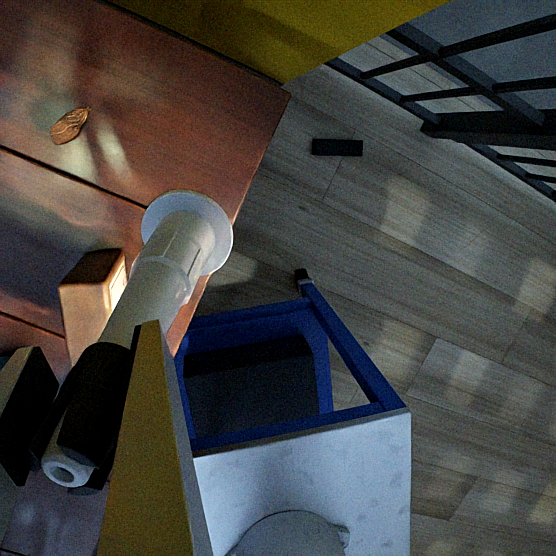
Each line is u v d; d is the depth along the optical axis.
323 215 1.218
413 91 1.164
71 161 0.383
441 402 1.444
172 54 0.372
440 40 1.139
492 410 1.489
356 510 0.656
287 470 0.616
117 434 0.099
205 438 0.628
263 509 0.629
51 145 0.377
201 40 0.933
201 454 0.594
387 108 1.167
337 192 1.207
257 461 0.605
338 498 0.644
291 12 0.532
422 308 1.339
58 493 0.468
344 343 0.839
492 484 1.590
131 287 0.136
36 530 0.478
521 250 1.340
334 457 0.622
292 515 0.630
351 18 0.466
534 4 1.146
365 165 1.199
